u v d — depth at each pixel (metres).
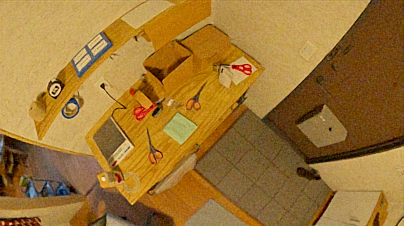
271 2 0.683
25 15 0.166
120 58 0.746
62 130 0.654
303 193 1.538
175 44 0.907
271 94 1.351
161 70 1.017
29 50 0.265
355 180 1.011
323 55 0.681
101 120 0.907
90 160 1.606
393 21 0.207
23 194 1.200
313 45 0.692
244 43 1.128
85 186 1.490
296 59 0.869
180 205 1.510
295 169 1.638
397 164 0.455
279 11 0.696
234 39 1.173
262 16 0.812
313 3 0.502
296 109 1.306
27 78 0.313
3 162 0.773
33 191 0.751
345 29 0.459
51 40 0.339
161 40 0.703
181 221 1.449
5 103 0.232
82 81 0.460
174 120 0.912
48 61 0.379
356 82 0.631
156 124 0.911
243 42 1.128
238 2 0.844
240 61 1.054
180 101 0.956
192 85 0.990
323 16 0.513
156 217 1.450
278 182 1.595
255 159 1.680
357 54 0.522
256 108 1.737
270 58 1.047
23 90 0.314
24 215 0.420
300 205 1.490
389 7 0.183
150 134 0.892
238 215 1.481
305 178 1.598
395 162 0.474
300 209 1.472
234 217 1.465
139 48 0.810
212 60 1.028
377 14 0.272
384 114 0.522
